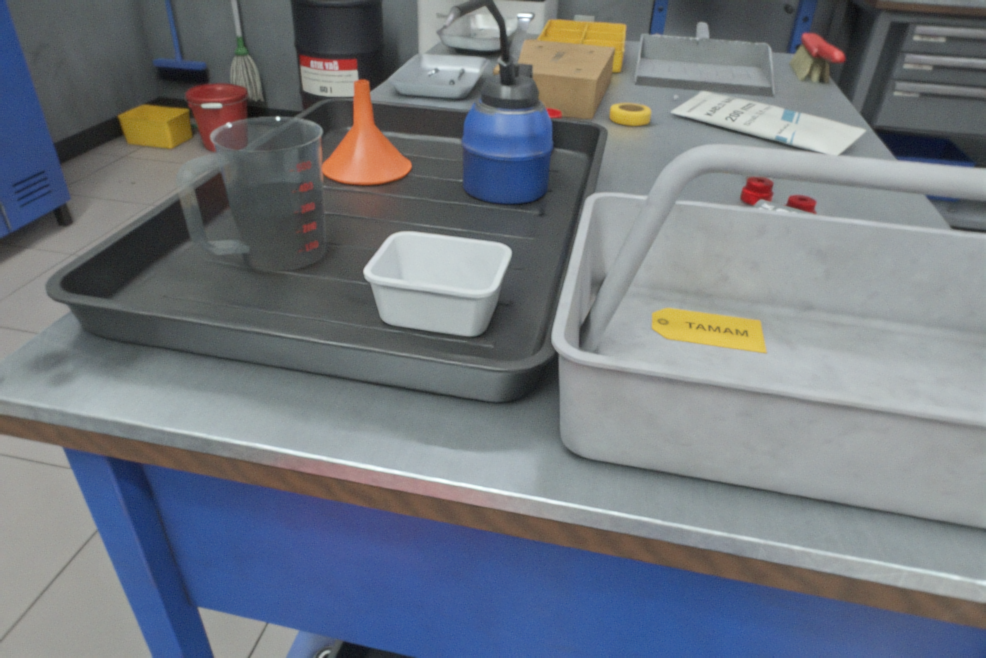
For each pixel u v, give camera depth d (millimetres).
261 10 3362
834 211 791
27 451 1639
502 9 2592
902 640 499
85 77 3212
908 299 568
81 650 1235
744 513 411
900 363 538
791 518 409
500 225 721
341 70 2904
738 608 518
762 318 586
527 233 708
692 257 590
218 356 516
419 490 433
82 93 3209
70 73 3124
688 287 604
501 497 420
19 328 2058
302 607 648
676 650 561
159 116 3484
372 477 436
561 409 432
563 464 439
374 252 662
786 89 1245
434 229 708
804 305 589
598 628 568
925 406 358
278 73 3519
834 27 2836
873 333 572
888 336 569
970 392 510
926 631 488
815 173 414
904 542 396
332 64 2888
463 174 787
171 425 457
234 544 615
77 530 1453
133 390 486
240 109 3279
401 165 825
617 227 592
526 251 674
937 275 555
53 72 3033
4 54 2232
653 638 559
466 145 753
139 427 458
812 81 1301
